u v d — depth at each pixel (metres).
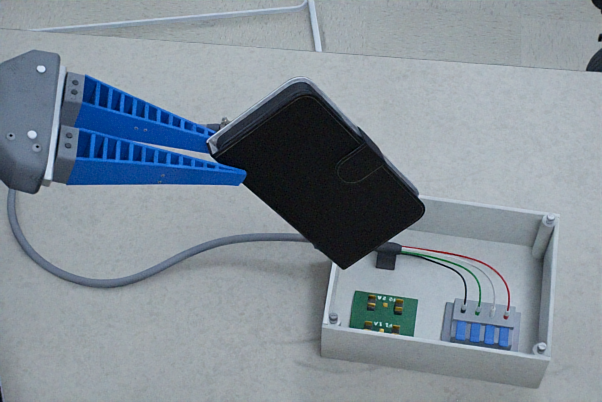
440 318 1.175
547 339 1.098
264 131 0.870
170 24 2.505
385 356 1.132
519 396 1.140
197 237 1.223
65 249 1.215
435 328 1.170
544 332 1.123
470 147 1.280
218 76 1.324
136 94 1.311
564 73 1.330
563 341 1.169
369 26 2.507
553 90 1.318
